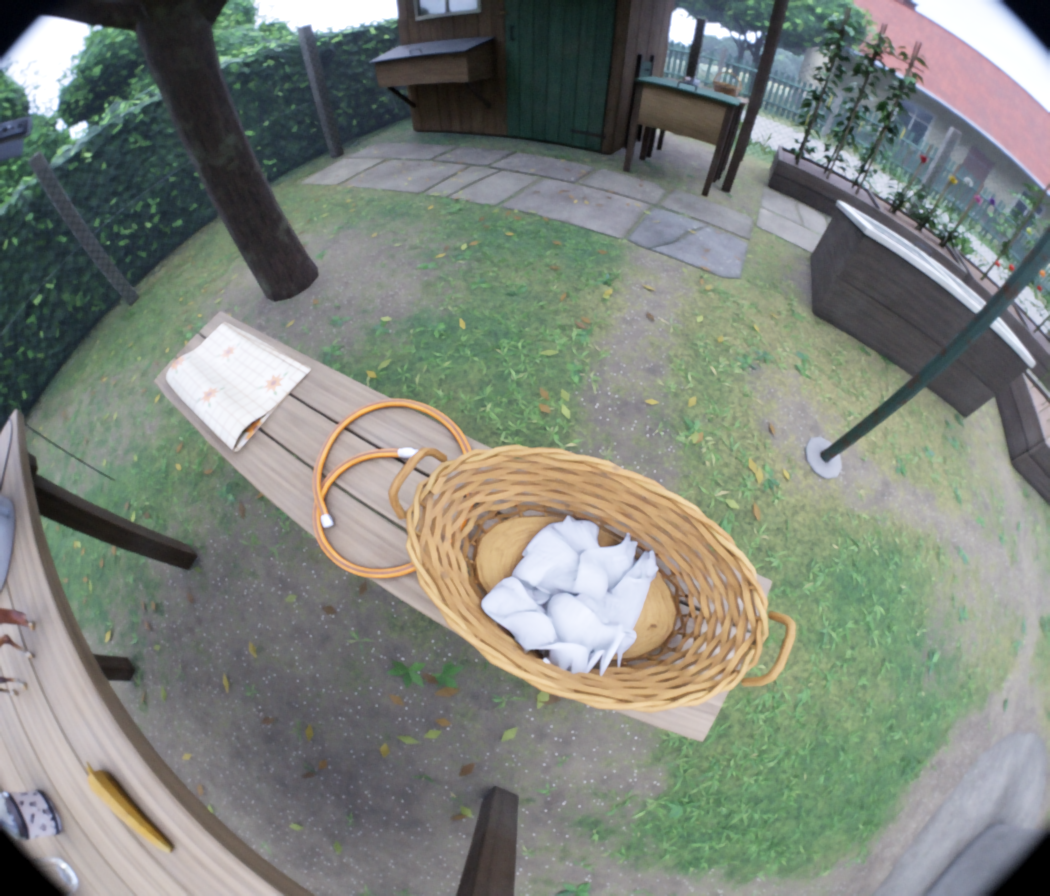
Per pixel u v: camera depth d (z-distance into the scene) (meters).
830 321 1.475
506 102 2.253
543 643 0.410
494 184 2.030
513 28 1.610
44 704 0.135
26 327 1.045
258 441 0.657
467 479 0.492
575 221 1.784
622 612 0.510
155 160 1.379
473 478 0.492
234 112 0.782
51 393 1.276
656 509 0.474
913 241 1.841
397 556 0.562
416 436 0.663
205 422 0.661
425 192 2.001
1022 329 1.465
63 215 0.865
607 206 1.889
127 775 0.135
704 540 0.443
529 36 1.647
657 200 1.974
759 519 1.029
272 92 1.776
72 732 0.134
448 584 0.435
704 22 1.677
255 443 0.655
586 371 1.290
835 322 1.460
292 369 0.738
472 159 2.283
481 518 0.558
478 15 1.562
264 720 0.723
